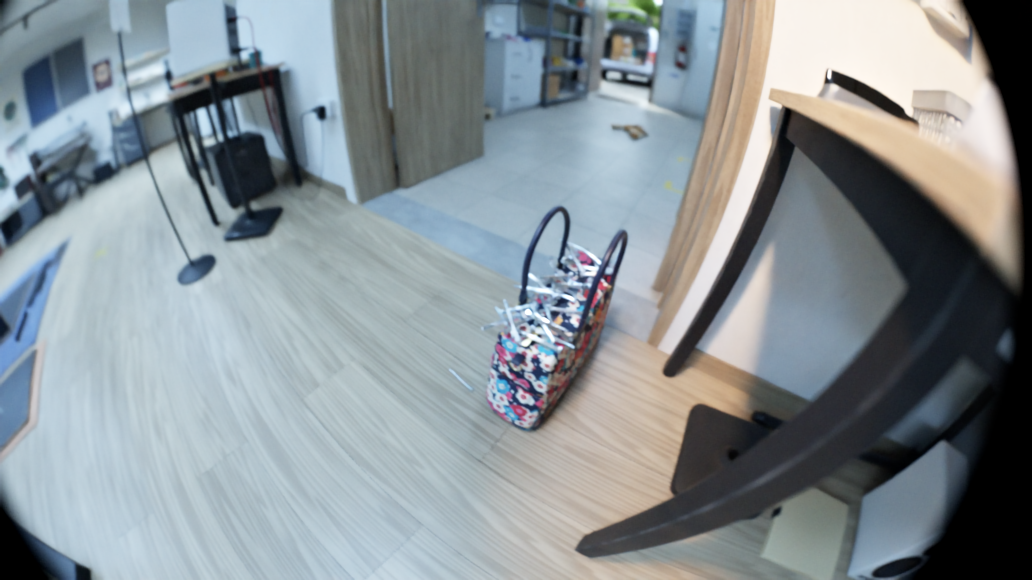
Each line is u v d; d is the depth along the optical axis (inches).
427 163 69.05
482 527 19.71
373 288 42.26
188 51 30.57
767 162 16.87
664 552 16.23
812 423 4.29
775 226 20.33
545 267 46.32
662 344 33.38
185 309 36.29
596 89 214.70
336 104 50.73
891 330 2.74
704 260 26.19
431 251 49.27
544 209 60.66
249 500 18.60
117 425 19.11
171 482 17.09
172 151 123.87
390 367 32.33
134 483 14.94
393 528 19.20
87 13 53.26
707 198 27.60
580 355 26.60
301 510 19.13
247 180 61.35
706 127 28.41
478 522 20.06
